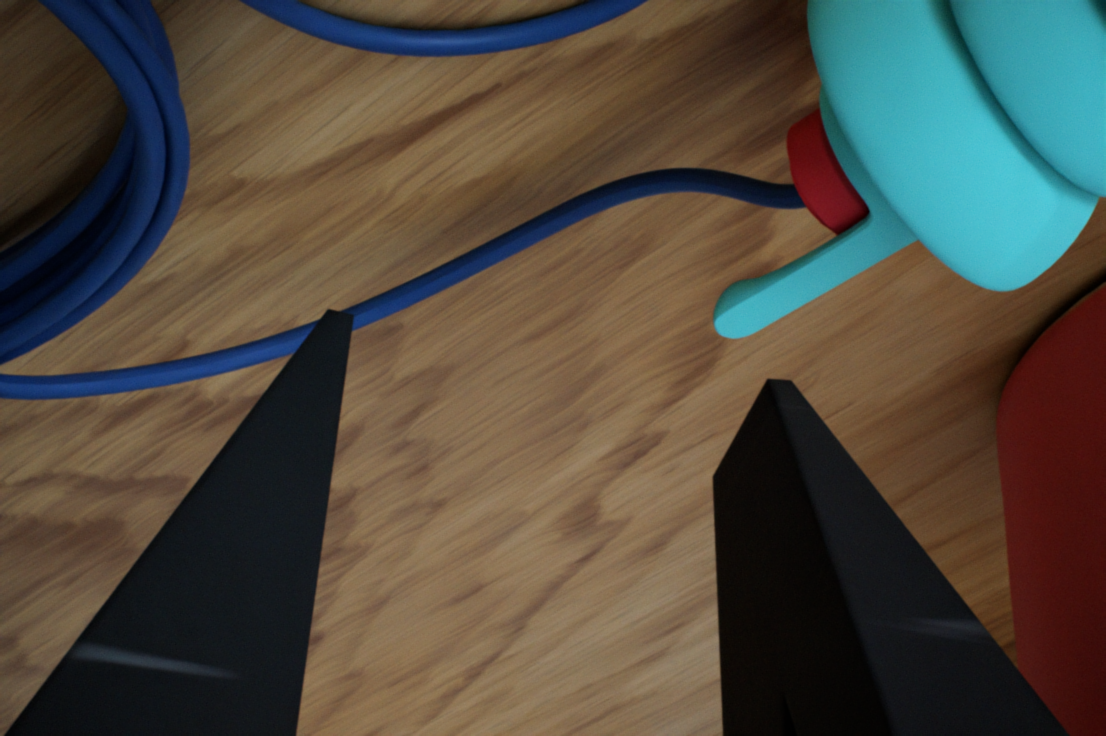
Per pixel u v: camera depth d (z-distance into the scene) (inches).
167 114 8.00
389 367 10.52
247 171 9.07
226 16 8.28
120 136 8.36
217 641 5.09
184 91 8.58
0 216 8.98
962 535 13.40
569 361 10.81
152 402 10.35
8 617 11.79
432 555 12.20
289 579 5.27
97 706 4.88
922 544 13.39
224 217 9.29
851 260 8.64
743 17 8.91
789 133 8.70
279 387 5.69
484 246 9.60
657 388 11.20
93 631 5.01
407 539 11.99
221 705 4.97
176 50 8.38
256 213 9.32
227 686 5.01
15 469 10.59
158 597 5.13
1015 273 8.35
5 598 11.61
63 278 8.84
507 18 8.62
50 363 9.92
